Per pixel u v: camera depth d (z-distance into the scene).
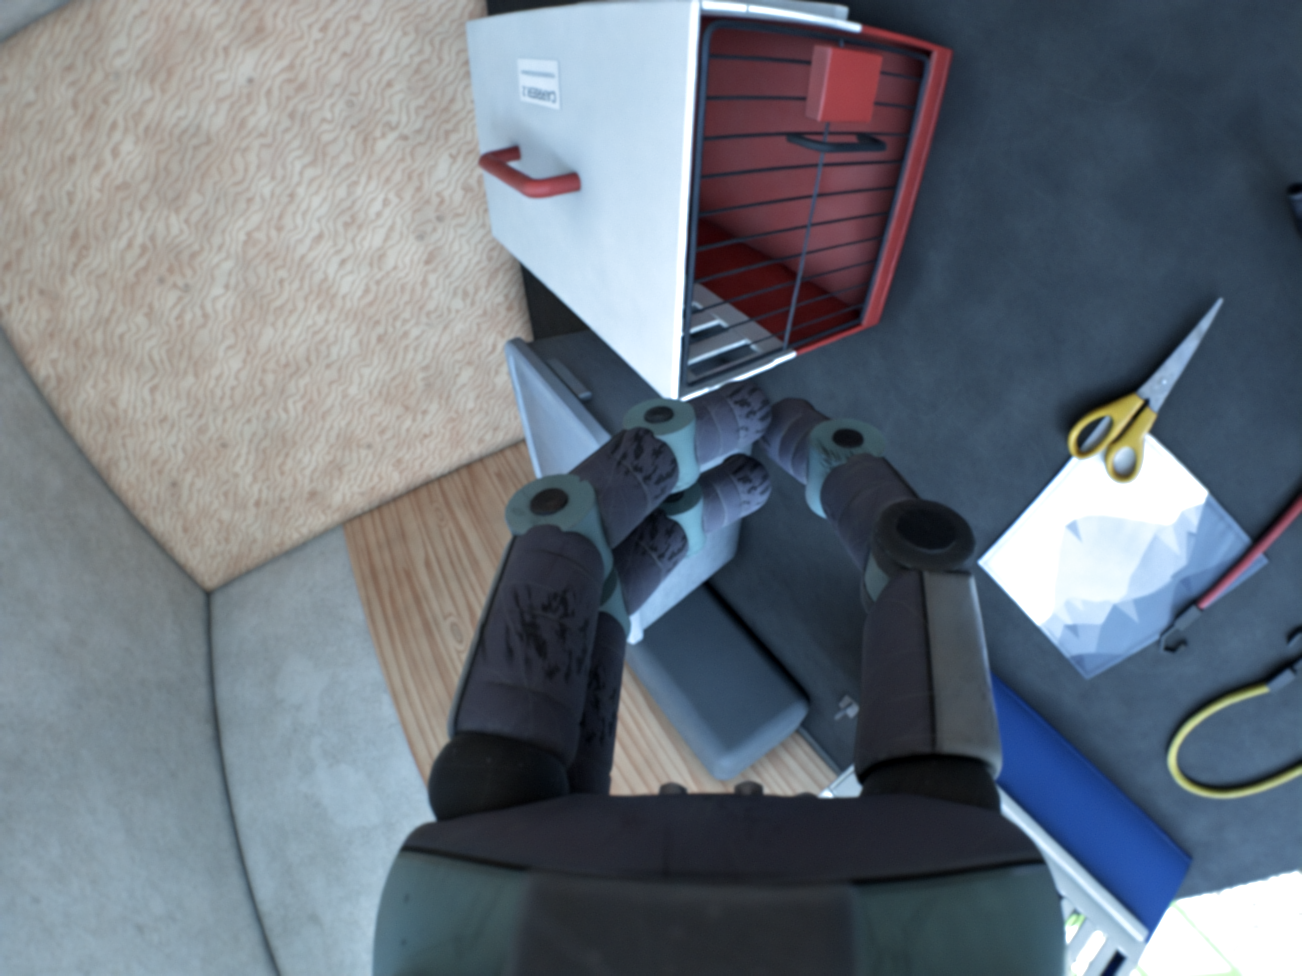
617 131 0.326
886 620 0.068
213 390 1.128
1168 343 0.297
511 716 0.051
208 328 1.030
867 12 0.363
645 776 1.140
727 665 1.154
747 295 0.406
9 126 0.359
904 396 0.575
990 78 0.315
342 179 1.051
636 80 0.281
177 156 0.732
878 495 0.086
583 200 0.413
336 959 0.744
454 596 1.485
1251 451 0.260
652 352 0.431
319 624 1.393
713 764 1.037
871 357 0.592
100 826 0.483
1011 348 0.432
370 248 1.216
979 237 0.407
